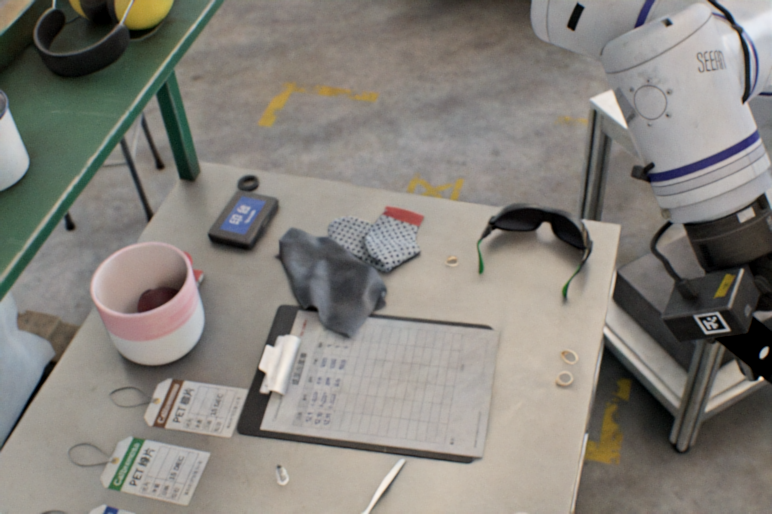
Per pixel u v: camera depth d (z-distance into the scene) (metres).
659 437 2.184
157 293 1.323
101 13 1.161
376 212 1.529
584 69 3.198
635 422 2.217
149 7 1.128
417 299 1.393
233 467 1.214
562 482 1.168
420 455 1.205
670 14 0.803
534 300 1.377
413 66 3.276
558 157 2.893
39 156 1.009
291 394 1.284
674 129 0.782
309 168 2.935
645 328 2.206
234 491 1.190
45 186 0.973
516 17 3.448
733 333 0.768
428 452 1.207
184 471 1.214
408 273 1.431
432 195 2.811
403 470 1.195
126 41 1.114
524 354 1.310
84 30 1.180
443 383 1.280
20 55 1.150
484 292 1.394
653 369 2.136
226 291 1.430
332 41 3.418
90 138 1.025
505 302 1.378
